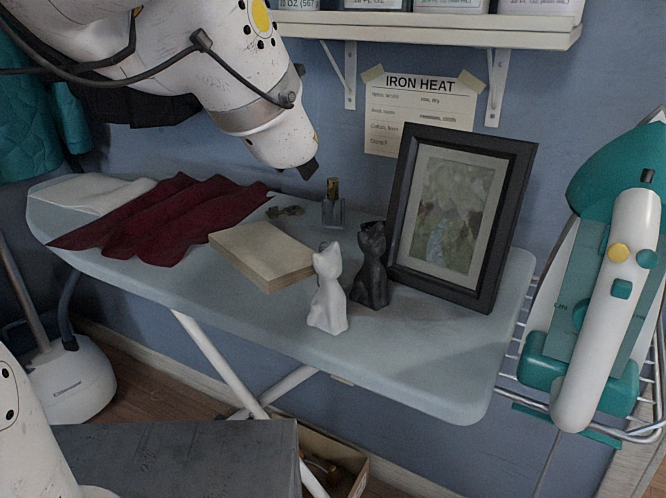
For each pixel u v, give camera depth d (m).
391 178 0.883
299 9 0.692
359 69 0.816
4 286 1.654
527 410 0.464
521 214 0.790
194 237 0.768
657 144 0.364
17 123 1.059
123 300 1.635
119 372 1.706
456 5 0.586
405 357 0.520
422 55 0.752
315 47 0.839
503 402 0.994
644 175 0.351
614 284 0.325
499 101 0.720
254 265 0.649
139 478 0.442
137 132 1.188
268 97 0.325
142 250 0.703
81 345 1.463
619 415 0.450
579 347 0.372
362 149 0.886
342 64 0.828
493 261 0.556
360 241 0.547
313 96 0.886
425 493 1.252
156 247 0.725
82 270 0.722
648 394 0.806
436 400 0.470
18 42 0.216
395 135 0.838
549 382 0.472
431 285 0.608
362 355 0.523
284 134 0.361
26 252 1.694
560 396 0.401
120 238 0.746
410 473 1.257
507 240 0.543
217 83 0.316
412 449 1.217
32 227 0.815
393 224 0.625
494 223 0.552
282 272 0.634
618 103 0.650
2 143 1.057
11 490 0.230
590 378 0.371
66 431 0.490
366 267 0.574
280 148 0.372
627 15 0.602
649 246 0.324
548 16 0.504
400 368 0.505
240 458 0.460
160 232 0.738
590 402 0.381
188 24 0.285
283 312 0.593
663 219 0.361
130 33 0.302
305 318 0.582
